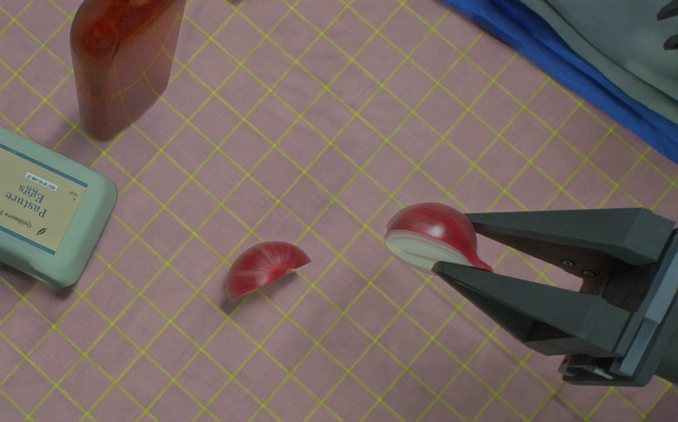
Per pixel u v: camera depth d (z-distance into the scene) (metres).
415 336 0.538
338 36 0.561
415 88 0.557
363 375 0.535
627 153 0.553
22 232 0.474
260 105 0.556
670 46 0.447
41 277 0.498
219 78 0.558
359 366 0.536
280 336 0.538
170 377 0.535
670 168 0.552
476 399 0.534
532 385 0.535
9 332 0.538
